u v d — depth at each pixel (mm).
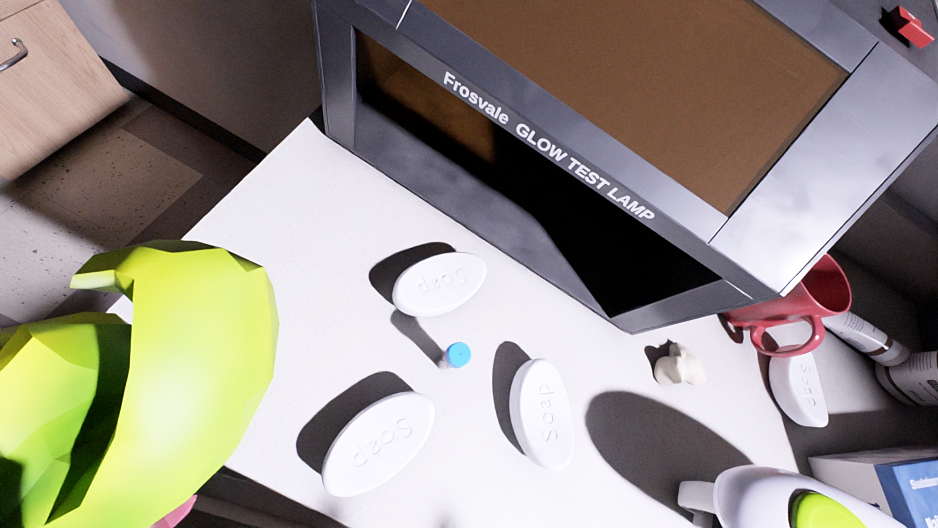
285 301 310
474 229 380
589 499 327
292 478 269
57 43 948
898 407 492
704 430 389
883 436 465
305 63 780
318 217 345
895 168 230
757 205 242
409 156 388
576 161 248
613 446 352
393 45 245
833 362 486
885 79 219
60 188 1074
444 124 418
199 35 857
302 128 374
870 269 581
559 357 368
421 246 367
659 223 256
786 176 236
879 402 485
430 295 323
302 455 276
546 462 295
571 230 418
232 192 330
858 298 552
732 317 447
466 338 346
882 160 230
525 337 365
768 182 238
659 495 348
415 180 379
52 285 987
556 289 396
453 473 302
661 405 384
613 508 331
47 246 1014
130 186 1132
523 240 393
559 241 407
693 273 354
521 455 323
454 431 314
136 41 993
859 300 551
